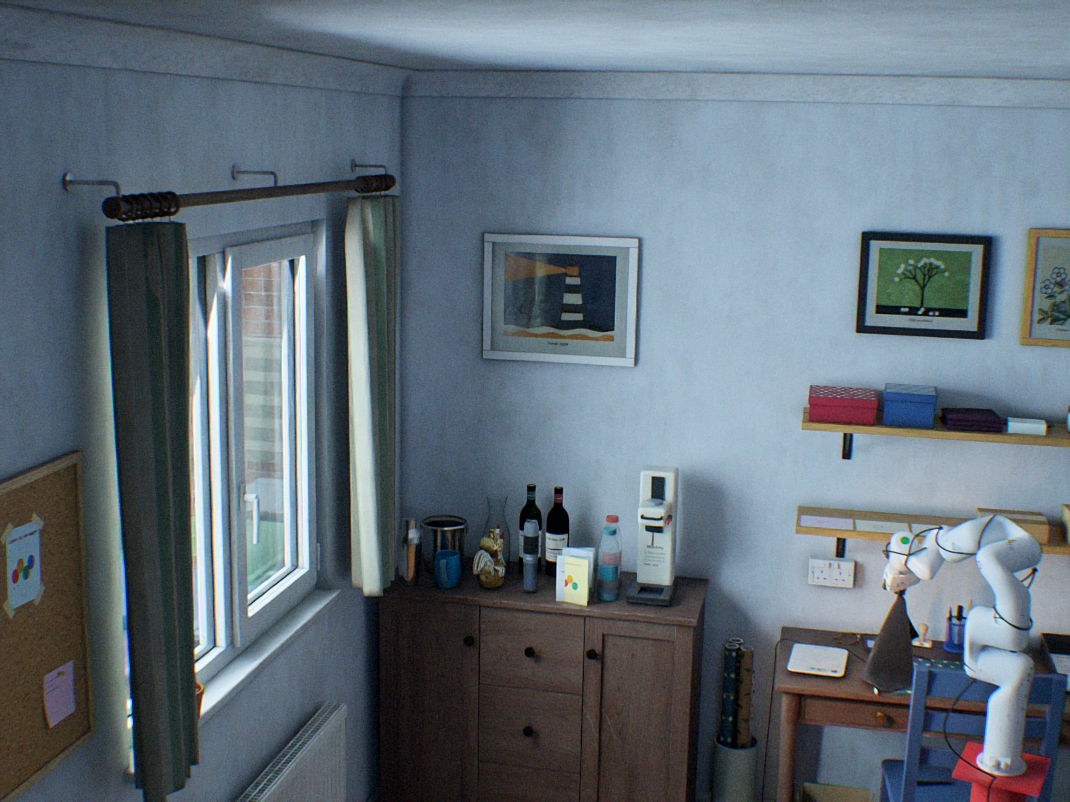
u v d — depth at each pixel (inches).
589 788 167.95
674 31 101.66
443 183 175.62
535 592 168.97
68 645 102.18
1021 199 159.60
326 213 151.31
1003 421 161.91
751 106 165.02
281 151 137.86
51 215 97.38
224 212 125.72
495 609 166.72
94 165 102.74
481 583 169.22
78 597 103.30
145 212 103.54
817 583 171.81
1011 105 157.86
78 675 103.82
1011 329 162.40
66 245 99.61
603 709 166.04
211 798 129.77
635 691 164.67
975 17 83.50
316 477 156.65
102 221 104.44
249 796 133.48
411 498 184.16
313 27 103.73
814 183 164.86
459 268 177.07
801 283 167.27
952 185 161.16
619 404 175.23
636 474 176.29
